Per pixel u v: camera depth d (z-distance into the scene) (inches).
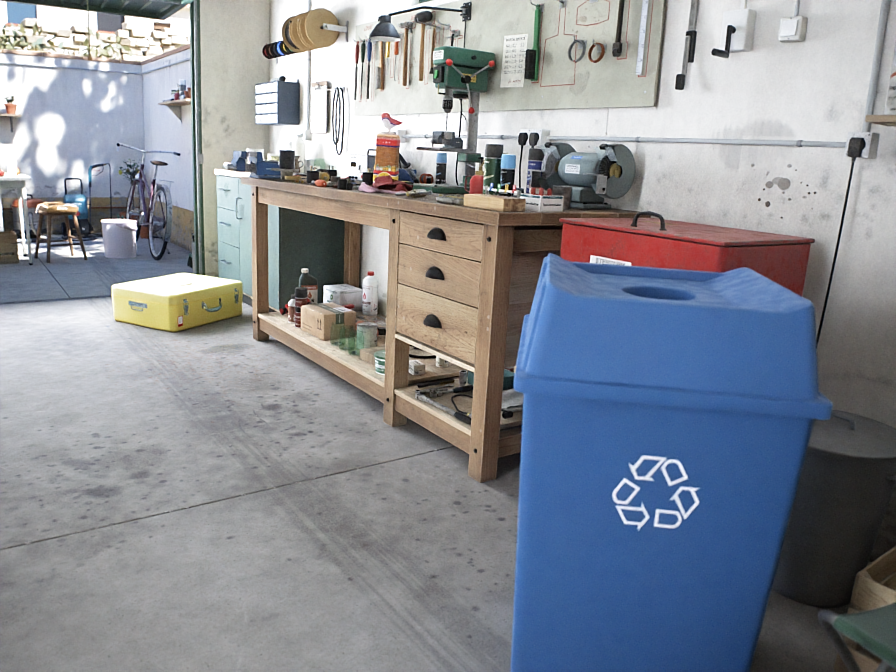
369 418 113.81
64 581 66.84
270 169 144.73
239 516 81.20
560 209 89.17
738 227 87.22
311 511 83.33
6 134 296.03
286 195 136.12
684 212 93.45
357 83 158.14
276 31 194.34
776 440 45.27
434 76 115.52
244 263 182.56
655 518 47.93
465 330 92.39
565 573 50.01
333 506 84.81
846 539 66.15
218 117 195.49
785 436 45.11
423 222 97.86
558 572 50.06
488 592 69.37
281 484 89.66
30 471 88.79
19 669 54.96
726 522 47.30
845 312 77.47
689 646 50.17
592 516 48.56
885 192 72.72
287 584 68.87
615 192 94.98
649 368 45.49
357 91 158.48
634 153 99.16
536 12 109.19
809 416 43.85
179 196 288.27
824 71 76.50
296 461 96.58
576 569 49.80
